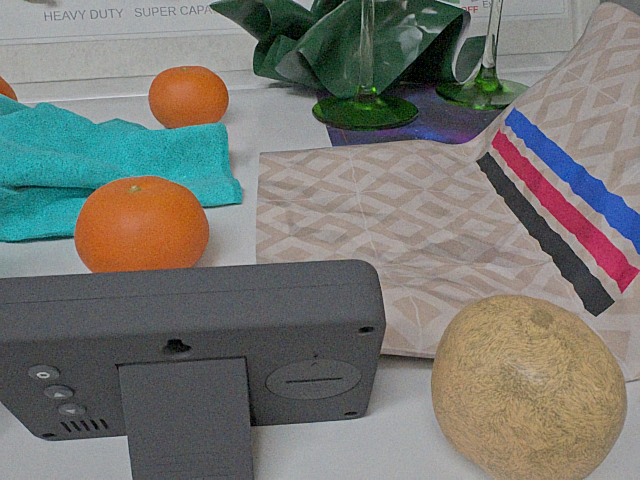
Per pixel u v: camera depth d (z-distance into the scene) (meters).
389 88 0.451
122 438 0.177
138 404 0.145
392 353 0.188
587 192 0.247
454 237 0.273
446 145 0.363
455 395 0.147
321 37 0.411
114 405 0.159
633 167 0.235
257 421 0.176
